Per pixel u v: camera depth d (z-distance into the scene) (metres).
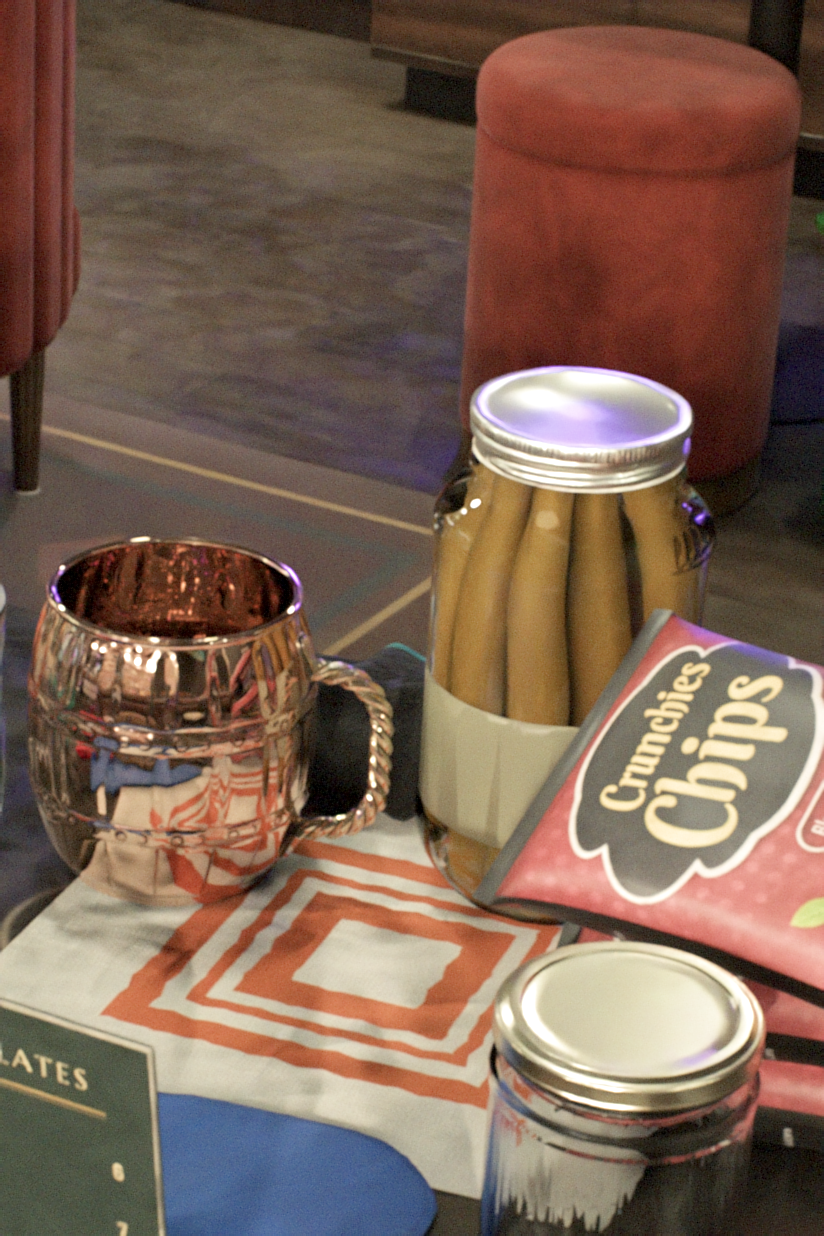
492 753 1.161
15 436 3.724
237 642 1.150
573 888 1.036
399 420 4.009
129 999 1.141
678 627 1.097
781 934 1.008
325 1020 1.135
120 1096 0.847
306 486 3.816
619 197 3.612
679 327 3.675
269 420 3.990
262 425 3.976
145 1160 0.853
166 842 1.168
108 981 1.150
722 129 3.597
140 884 1.182
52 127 3.450
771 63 3.750
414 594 3.584
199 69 5.180
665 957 0.996
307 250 4.503
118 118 4.953
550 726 1.150
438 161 4.851
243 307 4.308
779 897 1.012
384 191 4.726
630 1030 0.963
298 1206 1.036
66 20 3.465
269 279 4.401
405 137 4.939
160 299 4.319
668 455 1.136
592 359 3.689
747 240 3.673
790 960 1.007
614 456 1.122
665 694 1.071
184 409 4.007
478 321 3.778
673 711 1.064
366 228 4.589
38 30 3.393
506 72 3.679
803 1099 1.062
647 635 1.107
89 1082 0.849
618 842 1.035
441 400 4.069
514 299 3.711
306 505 3.771
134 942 1.173
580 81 3.649
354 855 1.232
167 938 1.176
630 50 3.757
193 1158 1.055
